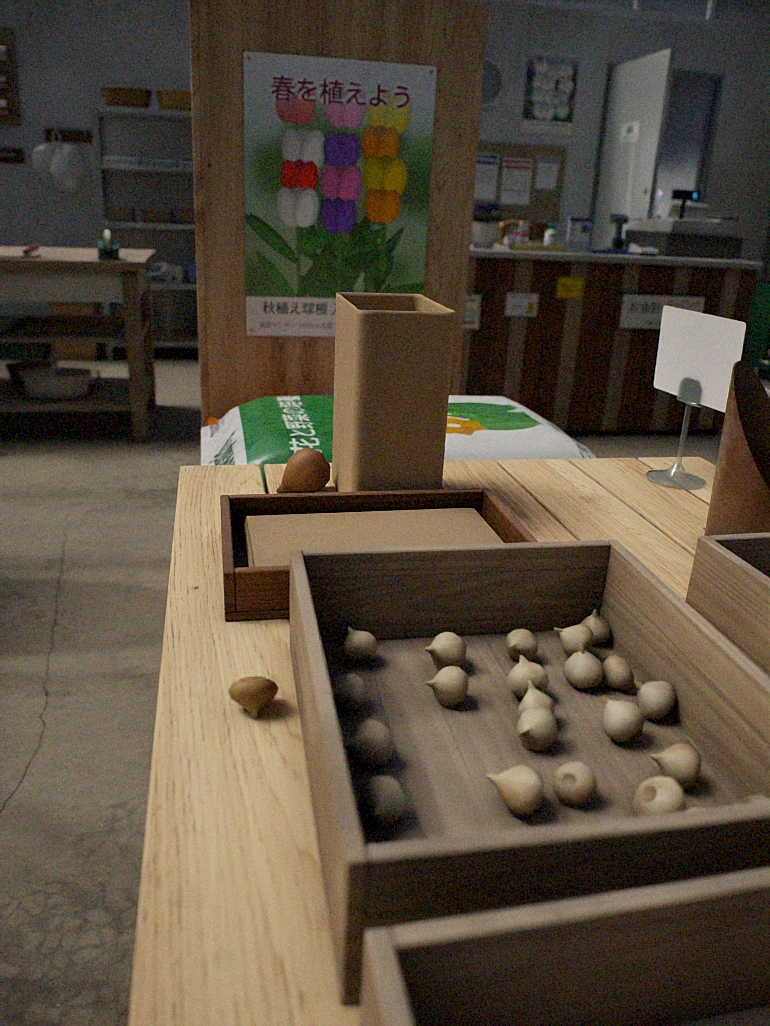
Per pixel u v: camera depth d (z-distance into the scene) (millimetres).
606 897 269
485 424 1218
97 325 3520
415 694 495
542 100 5402
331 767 326
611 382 3834
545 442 1169
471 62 1759
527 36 5237
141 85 4907
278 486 859
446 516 728
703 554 575
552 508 835
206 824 395
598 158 5620
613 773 433
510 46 5240
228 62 1666
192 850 379
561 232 5770
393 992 233
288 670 528
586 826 301
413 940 250
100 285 3227
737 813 310
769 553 591
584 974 273
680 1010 294
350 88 1727
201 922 341
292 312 1880
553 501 855
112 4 4715
